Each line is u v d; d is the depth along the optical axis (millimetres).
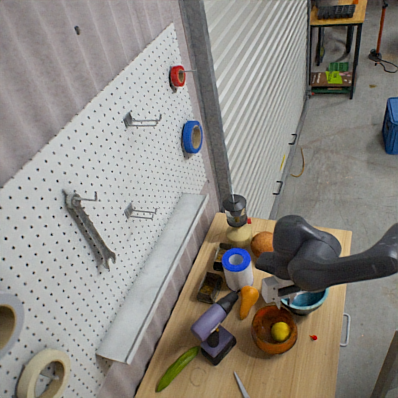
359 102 3813
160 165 1141
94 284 901
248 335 1288
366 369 1982
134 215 1035
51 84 748
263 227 1631
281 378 1169
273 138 2607
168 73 1119
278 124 2715
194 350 1250
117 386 1112
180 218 1234
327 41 4987
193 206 1265
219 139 1527
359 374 1970
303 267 887
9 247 656
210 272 1443
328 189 2992
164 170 1170
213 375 1211
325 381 1142
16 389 710
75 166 789
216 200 1768
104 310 954
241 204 1424
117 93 895
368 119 3578
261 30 1993
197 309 1394
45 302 755
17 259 676
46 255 742
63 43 764
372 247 831
